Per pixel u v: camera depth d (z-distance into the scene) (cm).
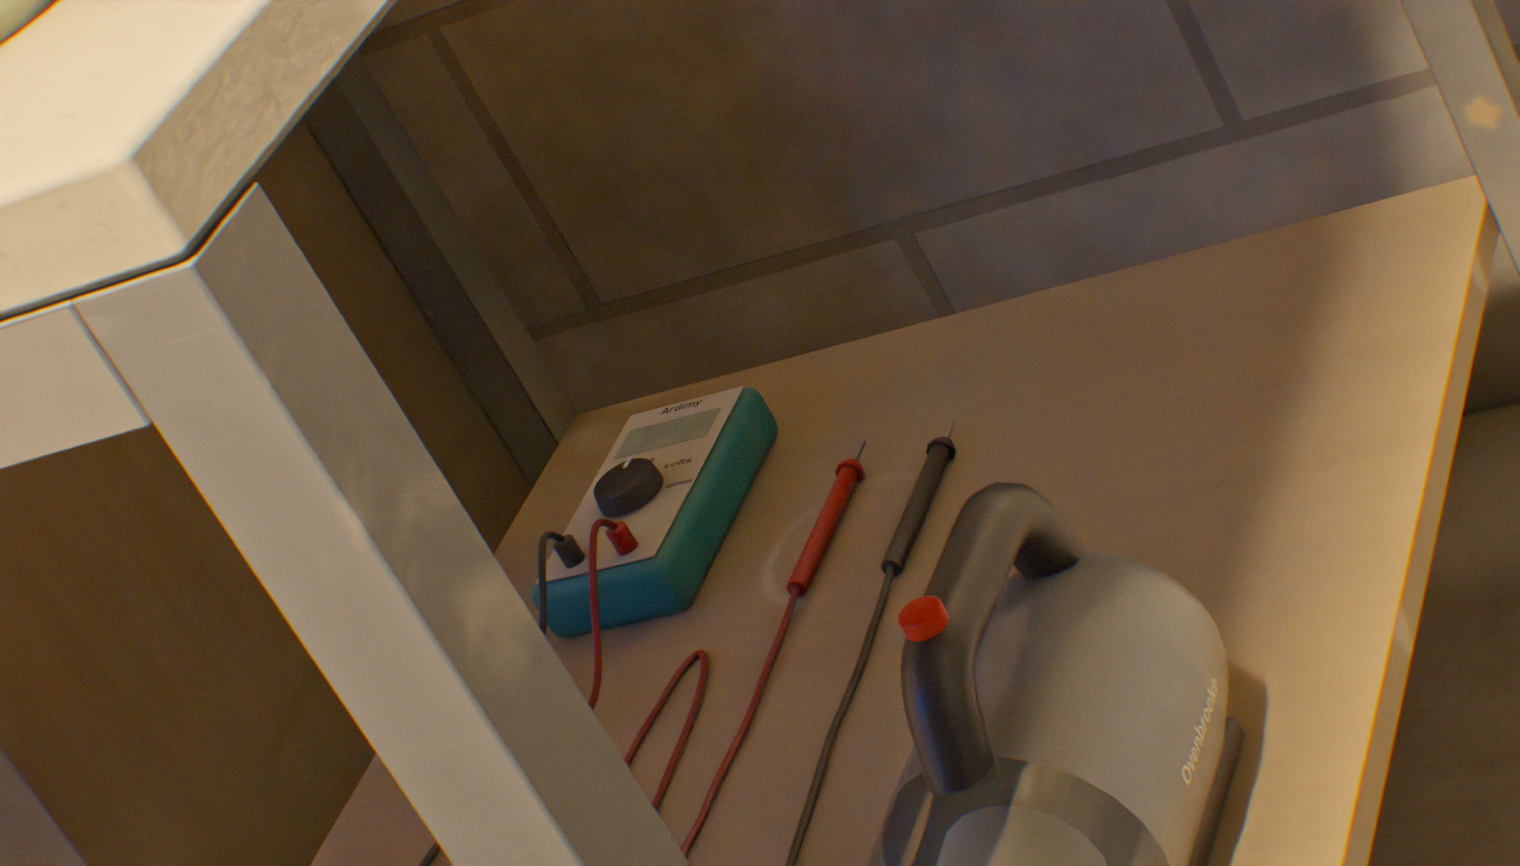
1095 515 134.0
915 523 139.5
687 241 173.4
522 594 153.3
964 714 102.2
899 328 172.6
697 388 163.7
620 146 170.9
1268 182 160.2
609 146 171.1
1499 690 144.3
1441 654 148.7
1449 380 130.0
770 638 138.3
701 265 174.1
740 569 145.0
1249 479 130.6
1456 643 148.9
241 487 59.4
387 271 178.6
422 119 173.8
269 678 161.5
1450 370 130.5
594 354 180.1
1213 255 149.0
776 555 144.4
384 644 60.8
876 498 144.5
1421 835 138.3
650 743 135.6
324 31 61.7
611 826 64.0
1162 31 156.8
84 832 147.3
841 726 129.5
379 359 176.1
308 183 174.1
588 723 64.1
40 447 60.4
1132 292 149.7
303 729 162.9
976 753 102.4
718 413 151.9
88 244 56.9
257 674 160.8
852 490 145.6
